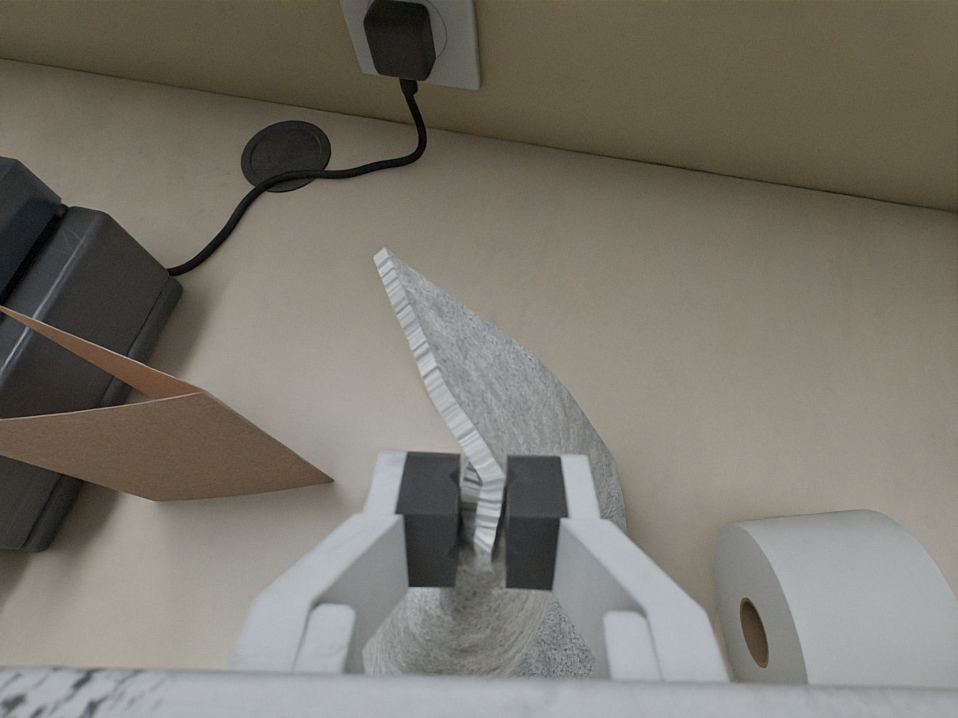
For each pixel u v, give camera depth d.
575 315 0.375
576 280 0.385
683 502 0.325
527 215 0.407
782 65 0.329
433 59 0.363
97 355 0.243
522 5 0.337
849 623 0.215
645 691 0.061
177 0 0.399
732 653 0.286
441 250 0.400
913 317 0.361
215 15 0.402
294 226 0.415
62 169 0.449
